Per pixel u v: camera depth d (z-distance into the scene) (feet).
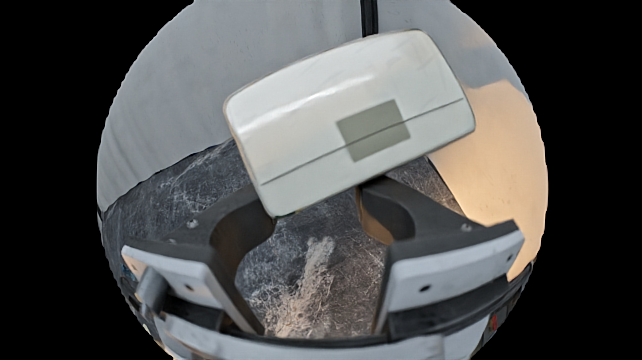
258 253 1.618
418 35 0.233
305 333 1.244
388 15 1.535
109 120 1.182
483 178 1.318
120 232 1.753
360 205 0.311
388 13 1.512
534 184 0.759
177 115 1.898
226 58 1.683
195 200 1.959
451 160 1.685
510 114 0.829
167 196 2.024
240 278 1.500
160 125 1.872
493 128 1.063
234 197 0.300
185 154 2.342
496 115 0.984
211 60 1.637
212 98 1.983
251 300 1.397
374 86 0.245
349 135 0.254
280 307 1.365
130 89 1.222
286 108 0.252
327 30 1.833
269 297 1.411
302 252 1.605
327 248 1.610
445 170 1.815
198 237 0.214
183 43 1.292
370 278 1.447
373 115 0.249
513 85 0.644
